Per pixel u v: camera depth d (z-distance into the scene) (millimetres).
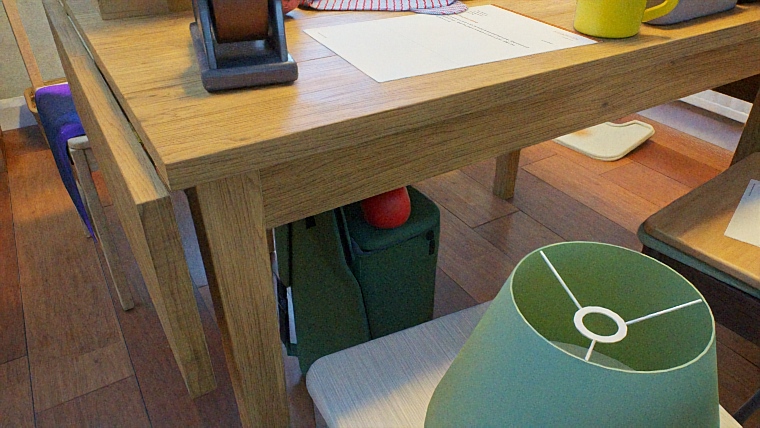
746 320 780
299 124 464
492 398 454
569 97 691
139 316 1343
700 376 401
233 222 508
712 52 814
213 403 1133
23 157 2032
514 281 530
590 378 394
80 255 1544
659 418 395
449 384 531
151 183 435
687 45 684
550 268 543
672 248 830
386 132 501
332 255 753
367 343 665
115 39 669
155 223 425
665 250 838
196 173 423
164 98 512
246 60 534
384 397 599
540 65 588
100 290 1422
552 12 776
